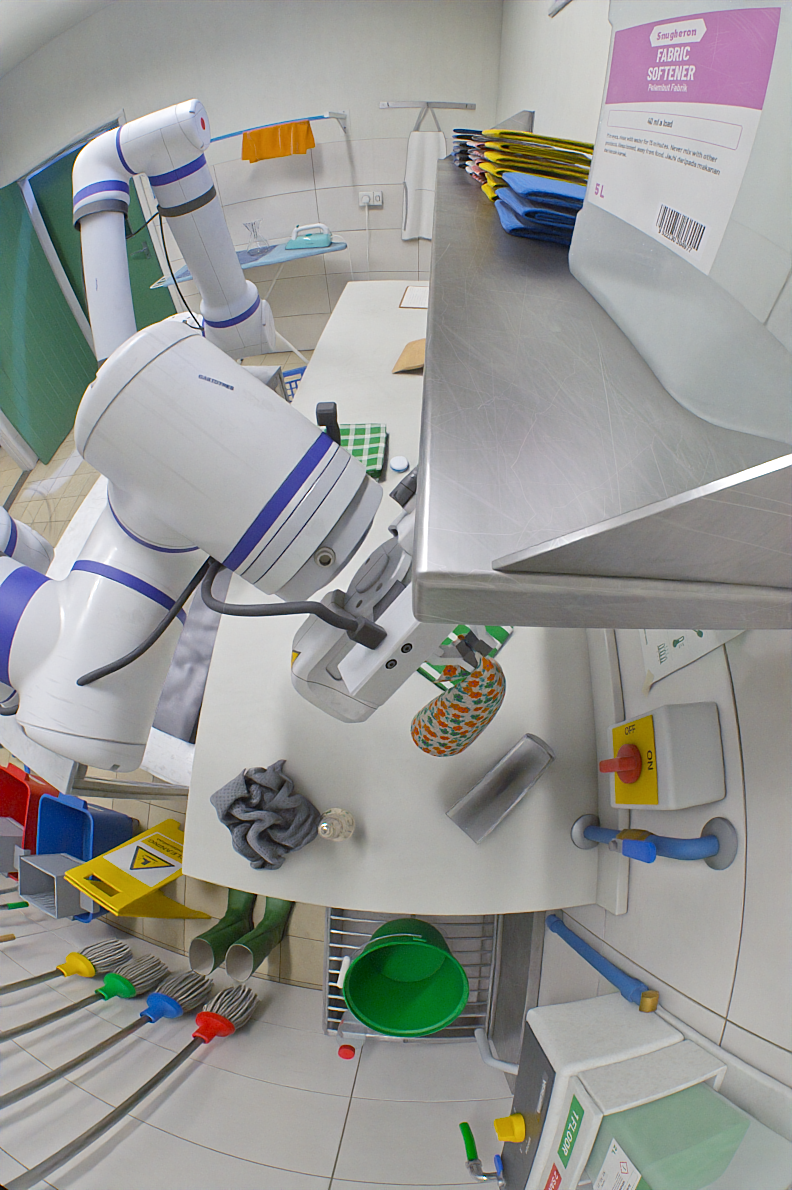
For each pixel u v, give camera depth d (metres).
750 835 0.228
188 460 0.168
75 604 0.201
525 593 0.101
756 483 0.062
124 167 0.324
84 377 2.350
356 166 1.429
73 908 0.723
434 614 0.116
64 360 2.076
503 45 0.663
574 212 0.237
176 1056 0.370
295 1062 0.515
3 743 0.582
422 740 0.432
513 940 0.730
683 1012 0.196
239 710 0.582
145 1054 0.364
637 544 0.085
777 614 0.107
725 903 0.225
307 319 2.385
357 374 0.977
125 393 0.147
